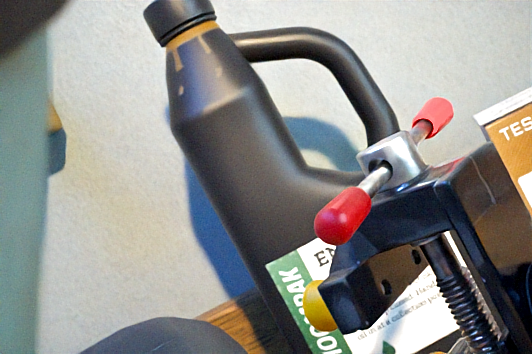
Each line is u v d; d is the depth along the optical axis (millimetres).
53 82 464
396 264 215
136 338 81
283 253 360
